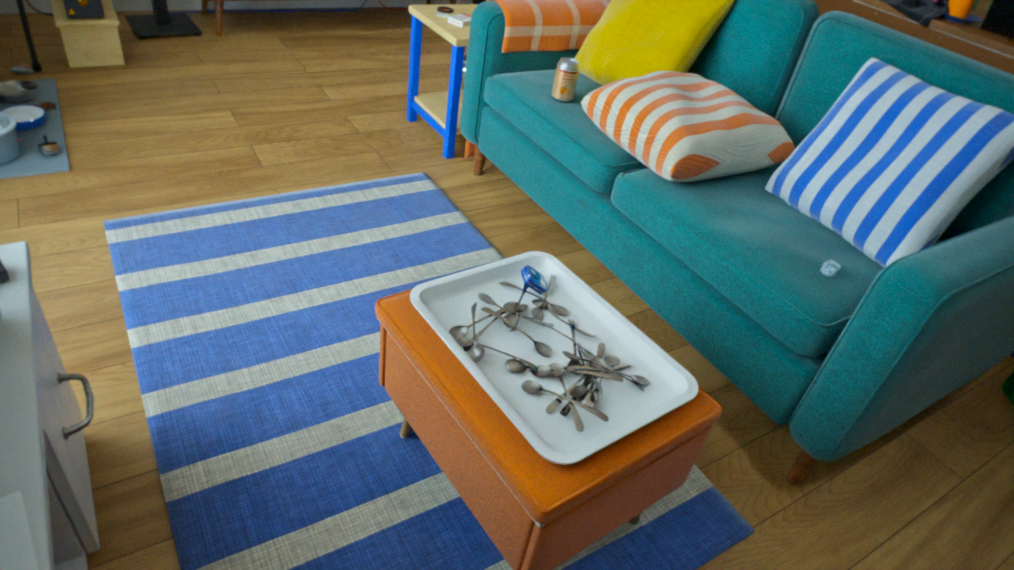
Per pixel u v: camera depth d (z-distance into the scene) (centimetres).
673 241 147.3
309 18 348.3
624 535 125.1
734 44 185.6
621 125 159.2
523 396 101.1
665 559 122.2
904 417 132.9
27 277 94.8
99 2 251.3
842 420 120.8
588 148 169.1
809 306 124.7
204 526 113.9
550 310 119.4
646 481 104.8
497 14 195.5
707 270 140.4
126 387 136.6
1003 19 185.7
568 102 188.5
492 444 93.6
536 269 128.7
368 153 235.6
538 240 205.9
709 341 147.6
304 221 194.0
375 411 140.9
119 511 114.8
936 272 105.7
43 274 160.2
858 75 149.0
